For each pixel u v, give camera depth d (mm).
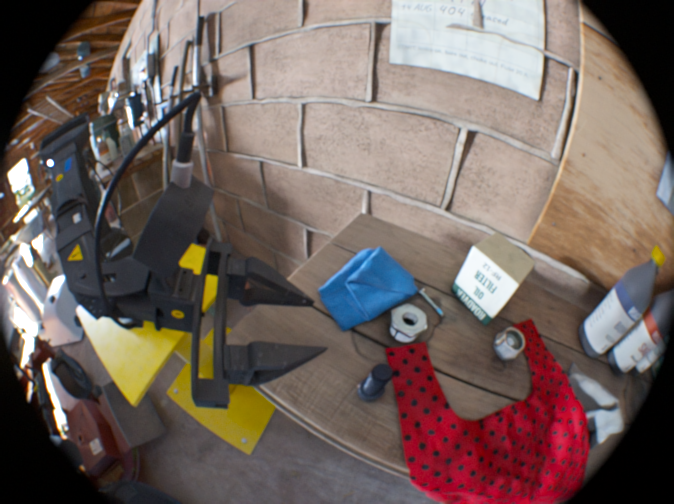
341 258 387
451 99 332
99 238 77
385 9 271
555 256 303
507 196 366
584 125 163
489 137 330
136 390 244
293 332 276
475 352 247
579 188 220
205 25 474
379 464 170
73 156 122
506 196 367
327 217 689
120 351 292
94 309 101
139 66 865
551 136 247
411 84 357
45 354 314
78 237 99
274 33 413
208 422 697
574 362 191
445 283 346
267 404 823
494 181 369
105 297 92
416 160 447
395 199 528
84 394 463
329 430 181
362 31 327
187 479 435
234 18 418
